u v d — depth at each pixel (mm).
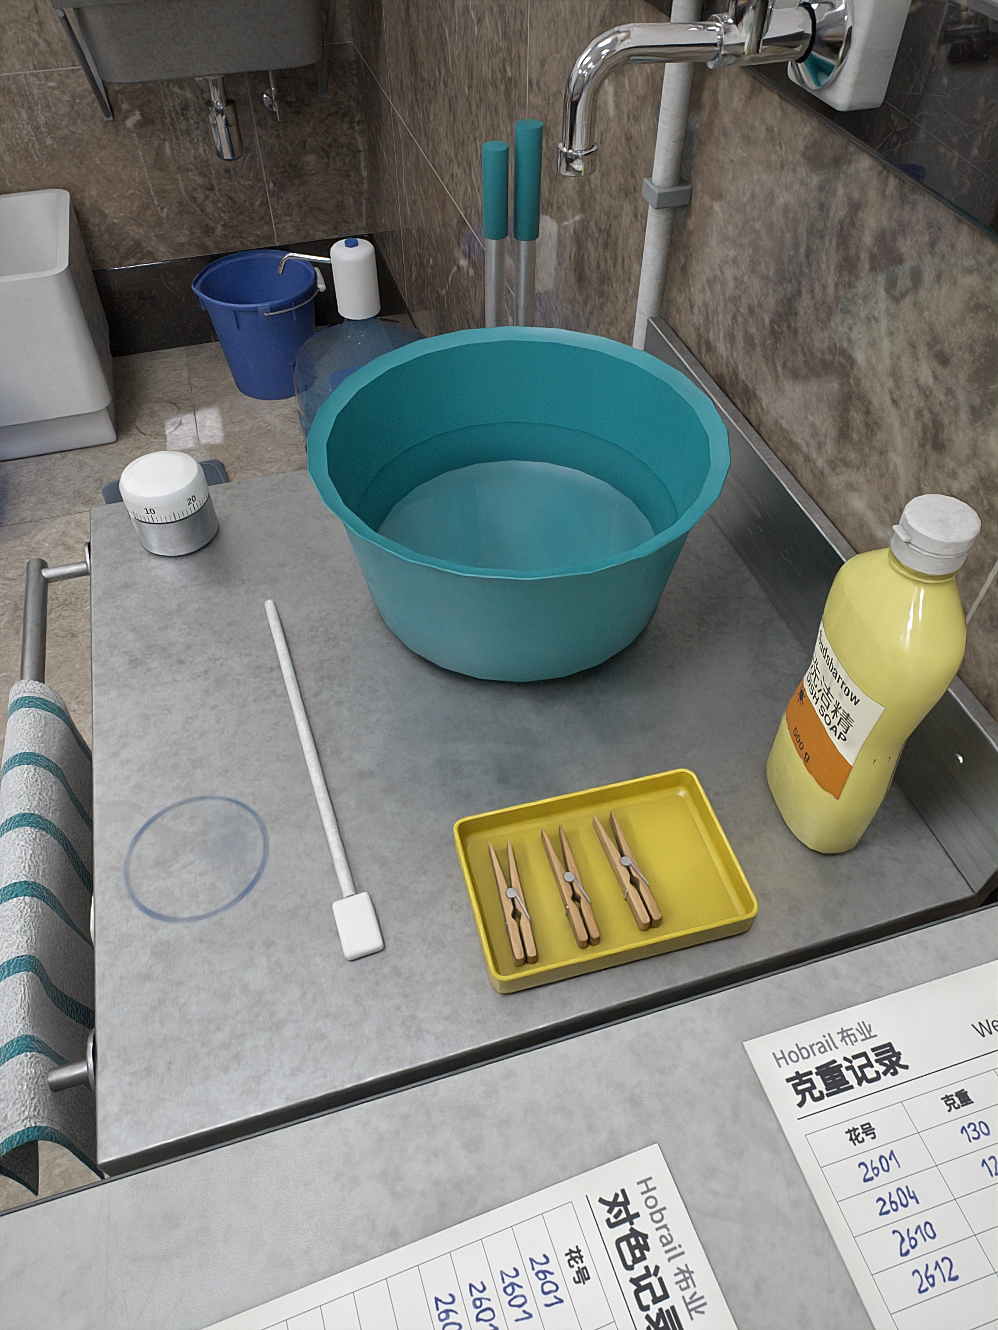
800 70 475
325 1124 370
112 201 2010
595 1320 326
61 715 639
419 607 573
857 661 438
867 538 582
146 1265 338
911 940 420
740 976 502
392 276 2076
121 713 610
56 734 626
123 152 1949
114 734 599
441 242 1539
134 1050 467
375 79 1773
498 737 596
